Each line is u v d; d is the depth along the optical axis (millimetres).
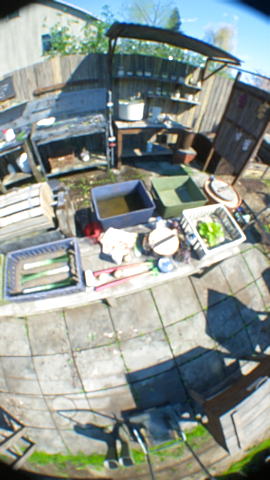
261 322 1361
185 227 1052
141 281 885
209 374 1090
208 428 624
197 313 1432
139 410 891
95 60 1194
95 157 2316
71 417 767
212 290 1563
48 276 835
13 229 881
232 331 1324
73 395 911
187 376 1090
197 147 2868
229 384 931
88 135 2276
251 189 2688
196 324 1369
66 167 2142
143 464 471
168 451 584
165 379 1076
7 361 941
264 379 597
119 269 896
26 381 882
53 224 1068
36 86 1218
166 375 1098
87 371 1064
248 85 1060
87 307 1386
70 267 848
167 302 1475
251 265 1758
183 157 2677
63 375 1006
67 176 2344
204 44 771
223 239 1080
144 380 1066
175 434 635
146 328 1333
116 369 1107
